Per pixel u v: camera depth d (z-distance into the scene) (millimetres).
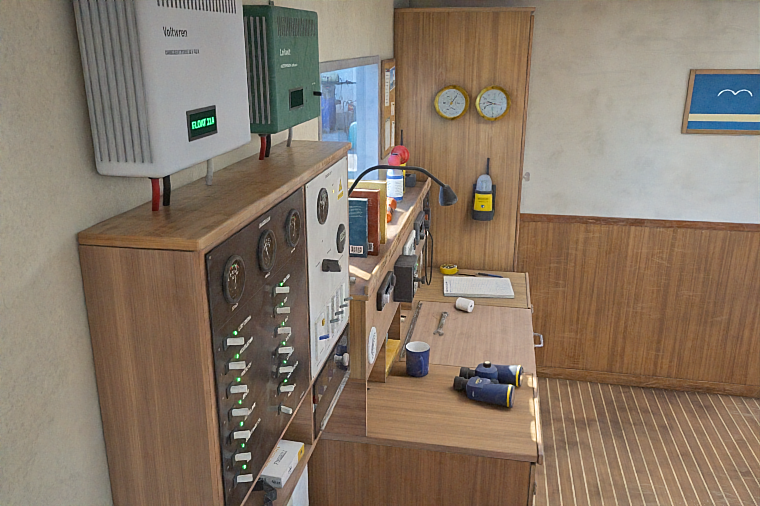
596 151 3358
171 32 816
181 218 867
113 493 916
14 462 730
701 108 3204
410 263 2147
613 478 2924
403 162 2742
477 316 2607
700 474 2960
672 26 3129
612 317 3604
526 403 1987
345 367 1689
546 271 3592
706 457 3080
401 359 2254
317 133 1815
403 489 1848
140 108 793
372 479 1857
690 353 3586
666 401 3545
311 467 1882
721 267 3421
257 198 977
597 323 3629
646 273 3499
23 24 704
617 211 3429
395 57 2931
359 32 2251
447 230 3127
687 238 3407
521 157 2965
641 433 3257
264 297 1023
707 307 3496
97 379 863
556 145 3384
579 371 3727
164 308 812
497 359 2258
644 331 3595
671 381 3648
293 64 1265
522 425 1874
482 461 1775
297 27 1278
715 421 3368
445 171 3044
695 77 3168
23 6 703
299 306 1209
